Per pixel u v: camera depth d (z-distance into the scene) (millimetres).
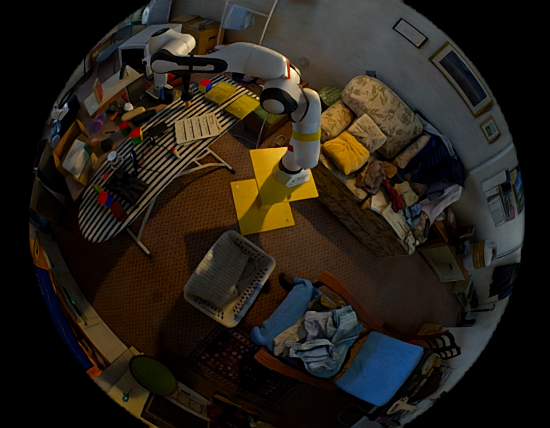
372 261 1950
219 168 1785
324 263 1815
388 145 1523
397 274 2000
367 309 1810
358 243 1955
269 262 1509
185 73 703
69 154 627
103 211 762
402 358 960
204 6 1569
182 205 1626
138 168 858
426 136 1314
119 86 977
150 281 1406
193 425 651
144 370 789
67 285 923
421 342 1705
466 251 1554
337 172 1513
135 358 799
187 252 1548
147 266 1429
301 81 1955
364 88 1340
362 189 1521
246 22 1491
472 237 1732
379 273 1940
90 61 1352
